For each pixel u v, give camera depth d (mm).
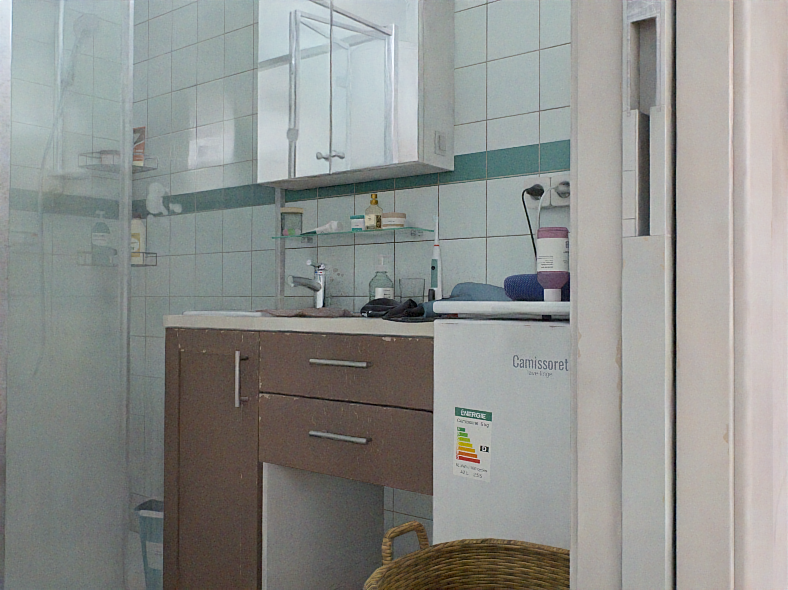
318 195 2320
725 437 591
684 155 614
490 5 1948
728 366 591
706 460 600
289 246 2396
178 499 1987
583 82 669
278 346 1752
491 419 1197
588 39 667
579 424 667
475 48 1974
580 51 671
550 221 1834
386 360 1552
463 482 1228
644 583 617
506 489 1179
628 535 626
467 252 1981
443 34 1976
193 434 1957
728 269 592
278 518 1828
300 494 1885
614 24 652
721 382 594
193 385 1959
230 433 1866
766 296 631
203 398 1933
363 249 2204
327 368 1655
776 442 726
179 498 1989
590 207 663
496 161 1930
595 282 660
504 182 1915
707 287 601
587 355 663
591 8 665
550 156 1837
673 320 624
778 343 734
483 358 1208
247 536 1809
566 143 1811
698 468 604
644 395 619
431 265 1932
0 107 1725
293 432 1718
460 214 1996
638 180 627
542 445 1141
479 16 1968
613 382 648
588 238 664
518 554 1114
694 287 608
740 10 596
